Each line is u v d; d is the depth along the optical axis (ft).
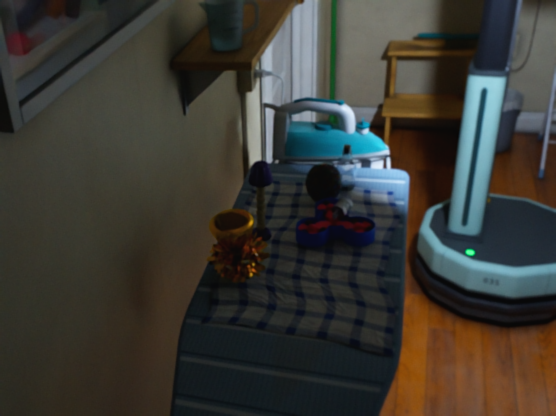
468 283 7.398
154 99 3.909
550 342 7.250
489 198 8.344
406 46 10.974
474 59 7.031
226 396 3.322
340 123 5.271
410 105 10.948
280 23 4.557
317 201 4.565
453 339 7.465
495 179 10.231
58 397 3.120
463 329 7.579
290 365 3.448
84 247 3.230
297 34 9.162
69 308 3.142
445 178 10.436
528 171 10.313
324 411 3.167
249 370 3.454
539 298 7.359
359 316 3.698
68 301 3.126
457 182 7.432
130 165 3.665
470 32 10.973
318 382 3.326
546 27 10.536
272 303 3.884
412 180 10.506
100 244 3.397
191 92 4.355
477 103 6.901
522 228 7.725
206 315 3.861
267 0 5.025
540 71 10.883
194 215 4.856
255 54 4.000
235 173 5.878
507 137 10.774
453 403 6.710
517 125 11.380
